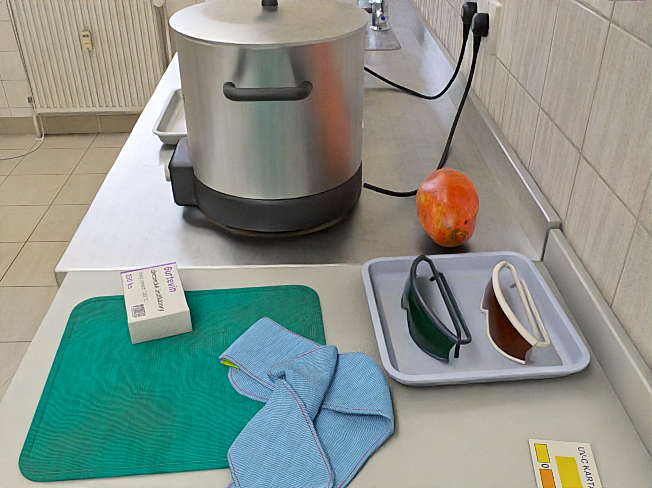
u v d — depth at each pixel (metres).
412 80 1.410
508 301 0.742
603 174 0.679
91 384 0.632
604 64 0.671
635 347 0.606
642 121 0.597
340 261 0.817
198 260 0.820
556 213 0.812
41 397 0.617
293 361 0.635
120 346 0.679
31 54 3.090
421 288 0.764
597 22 0.684
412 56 1.561
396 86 1.362
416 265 0.728
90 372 0.646
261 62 0.726
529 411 0.605
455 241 0.787
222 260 0.820
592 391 0.626
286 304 0.739
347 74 0.783
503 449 0.568
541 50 0.851
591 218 0.711
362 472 0.548
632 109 0.615
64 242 2.527
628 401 0.597
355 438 0.574
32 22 3.008
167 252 0.836
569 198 0.770
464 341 0.636
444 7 1.435
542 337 0.689
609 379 0.635
